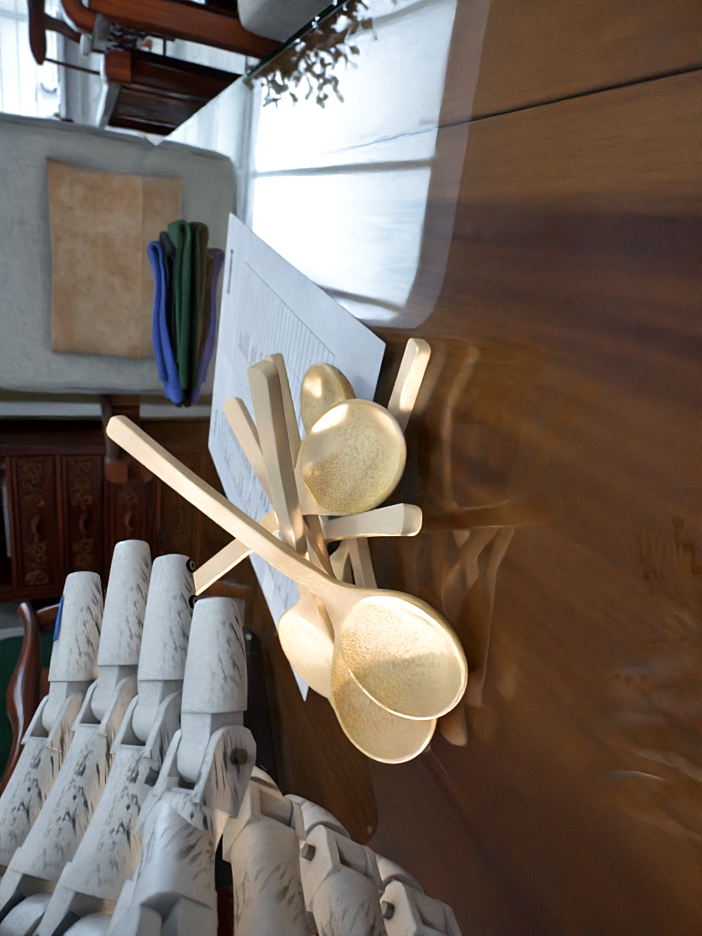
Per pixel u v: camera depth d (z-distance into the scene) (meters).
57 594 2.347
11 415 2.305
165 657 0.140
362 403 0.222
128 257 1.574
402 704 0.206
